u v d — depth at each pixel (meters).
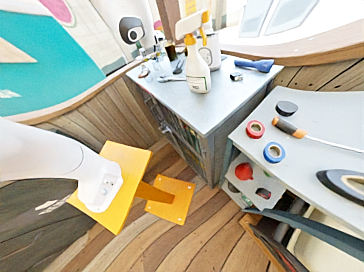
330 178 0.207
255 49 0.504
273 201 0.475
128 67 0.821
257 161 0.284
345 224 0.196
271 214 0.397
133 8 0.346
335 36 0.368
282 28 3.062
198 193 1.070
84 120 0.820
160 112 0.694
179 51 0.699
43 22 1.602
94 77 2.095
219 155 0.548
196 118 0.315
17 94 1.760
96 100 0.806
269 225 0.564
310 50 0.364
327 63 0.359
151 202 1.090
